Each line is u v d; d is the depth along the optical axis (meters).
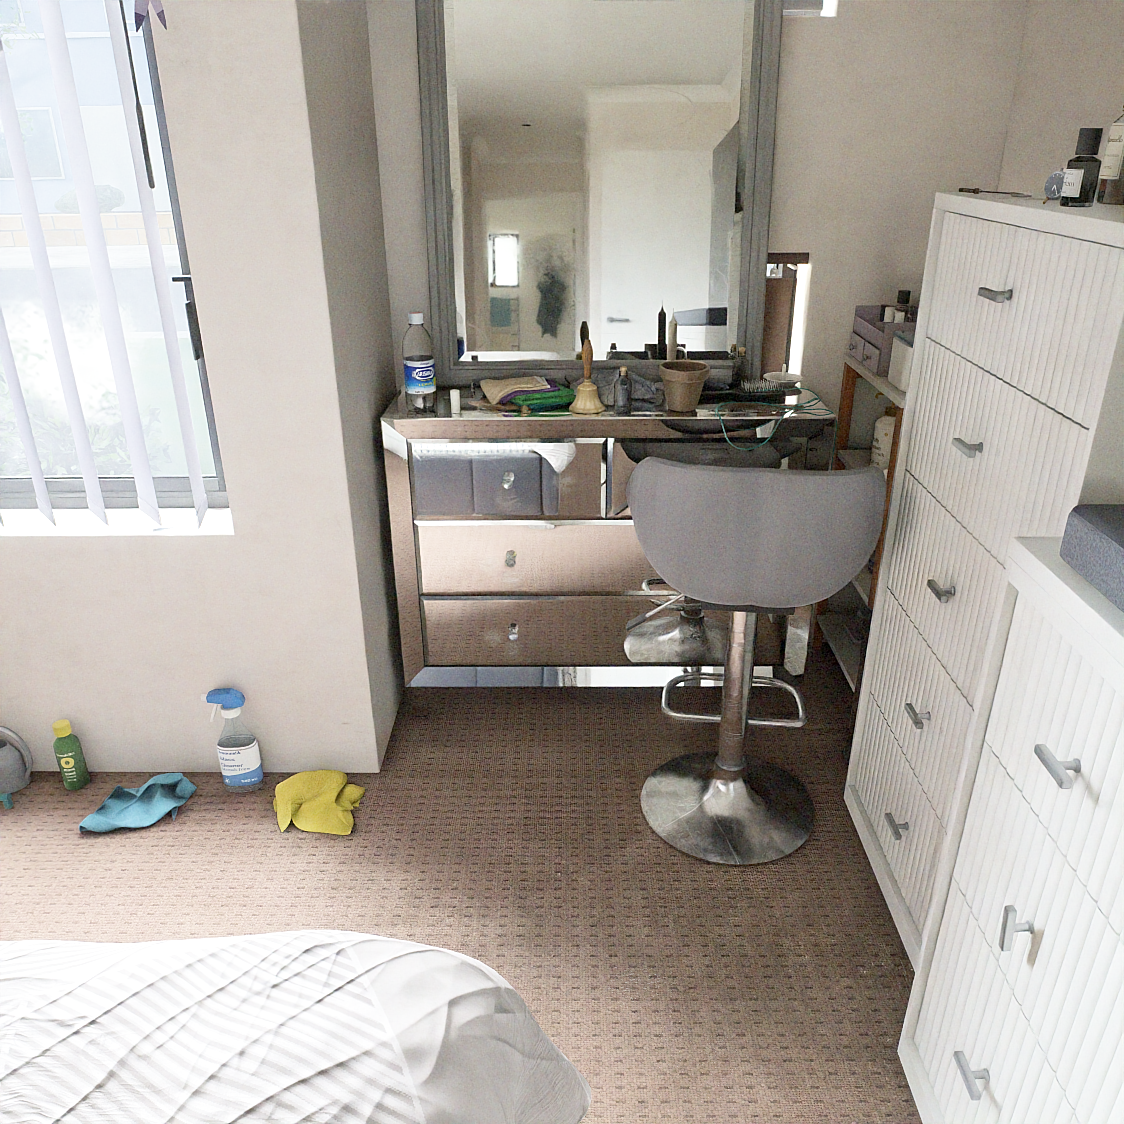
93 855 1.953
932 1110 1.316
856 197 2.234
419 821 2.049
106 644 2.064
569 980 1.660
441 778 2.186
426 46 2.044
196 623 2.039
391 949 0.988
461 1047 0.891
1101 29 1.772
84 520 2.024
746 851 1.933
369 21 2.083
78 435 1.927
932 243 1.517
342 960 0.964
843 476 1.540
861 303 2.340
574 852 1.958
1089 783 0.938
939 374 1.521
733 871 1.904
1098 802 0.922
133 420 1.889
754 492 1.556
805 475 1.536
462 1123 0.836
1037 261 1.195
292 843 1.987
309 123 1.617
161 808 2.039
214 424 2.008
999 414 1.305
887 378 2.138
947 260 1.486
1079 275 1.096
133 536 1.951
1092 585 0.943
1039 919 1.037
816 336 2.376
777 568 1.603
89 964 0.972
